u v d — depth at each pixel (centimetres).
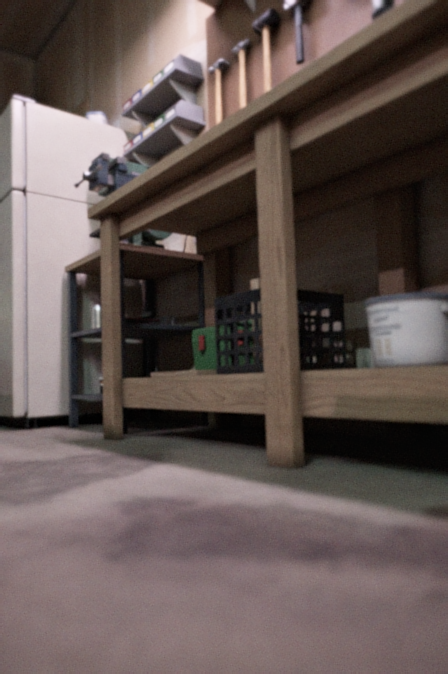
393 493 93.9
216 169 153.2
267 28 210.3
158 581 56.6
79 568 61.3
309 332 153.4
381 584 53.8
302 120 126.4
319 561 61.0
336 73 112.2
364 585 53.7
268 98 124.5
